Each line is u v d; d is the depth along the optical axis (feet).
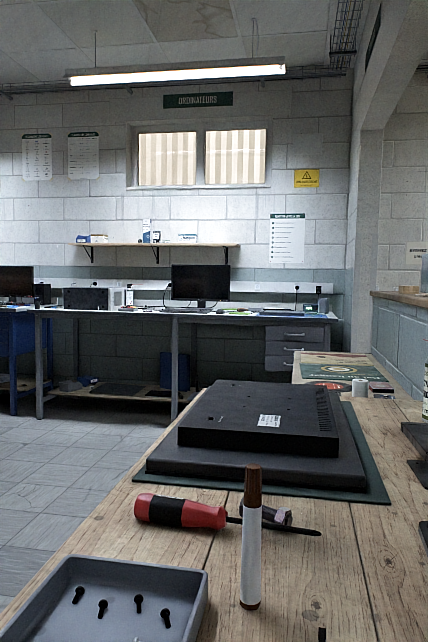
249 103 13.581
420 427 2.801
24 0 10.107
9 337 13.086
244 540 1.298
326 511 1.879
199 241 14.171
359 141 11.095
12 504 8.169
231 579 1.445
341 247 13.491
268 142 14.011
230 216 13.950
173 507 1.725
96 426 12.476
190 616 1.169
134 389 13.914
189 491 2.035
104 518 1.796
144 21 10.843
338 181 13.351
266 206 13.751
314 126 13.336
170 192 14.197
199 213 14.100
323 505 1.928
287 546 1.628
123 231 14.553
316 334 11.489
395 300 6.001
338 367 6.727
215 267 13.280
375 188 11.034
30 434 11.766
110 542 1.635
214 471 2.118
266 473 2.078
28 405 14.375
